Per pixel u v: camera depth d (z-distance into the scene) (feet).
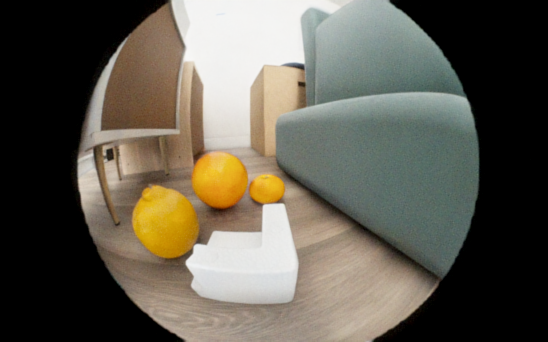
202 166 0.658
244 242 0.448
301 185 1.161
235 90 3.404
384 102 0.368
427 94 0.218
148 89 0.677
